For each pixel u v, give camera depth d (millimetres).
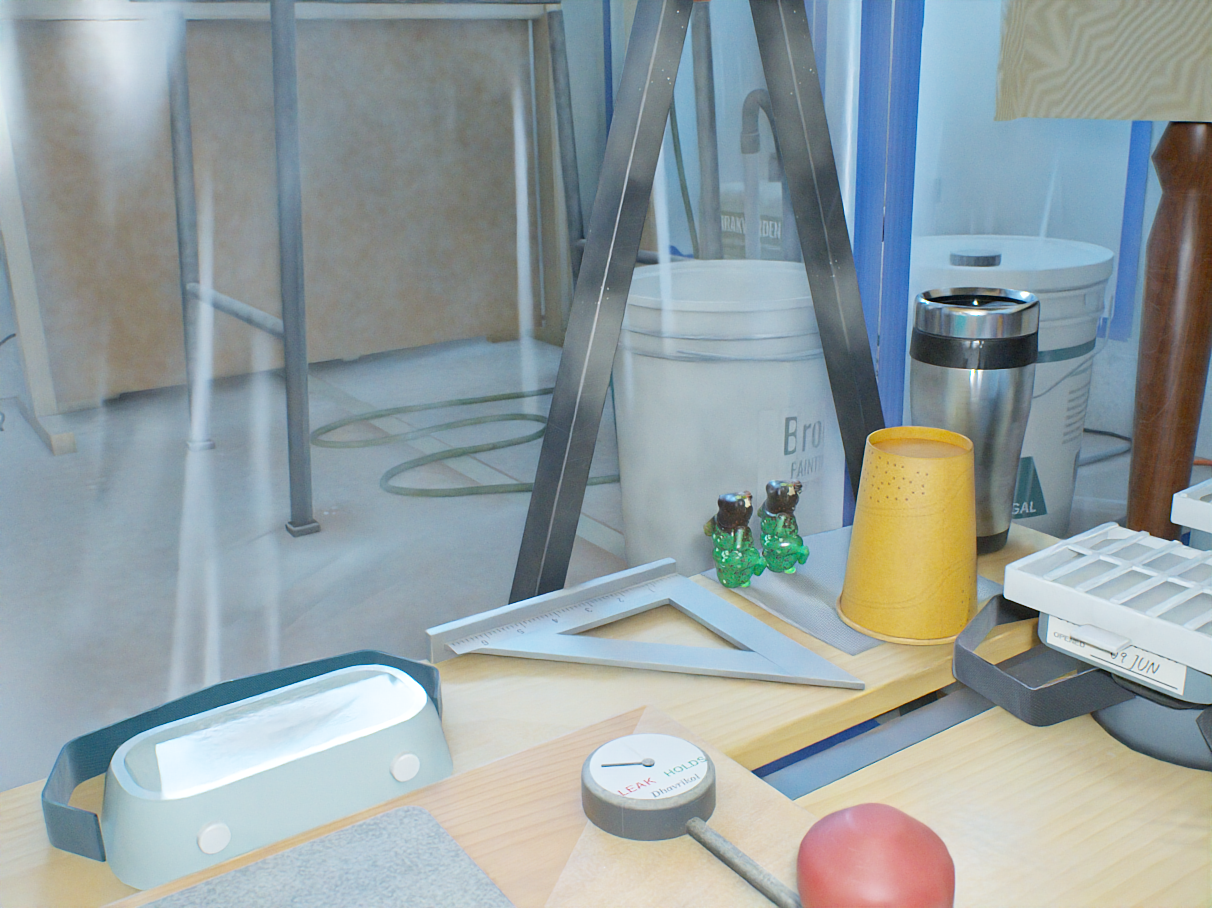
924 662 688
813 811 554
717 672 674
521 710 649
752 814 523
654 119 729
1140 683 530
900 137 1049
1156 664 521
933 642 707
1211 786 564
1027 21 988
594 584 757
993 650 717
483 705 656
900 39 1022
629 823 506
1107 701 591
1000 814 548
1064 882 501
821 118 804
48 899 509
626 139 731
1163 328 1034
